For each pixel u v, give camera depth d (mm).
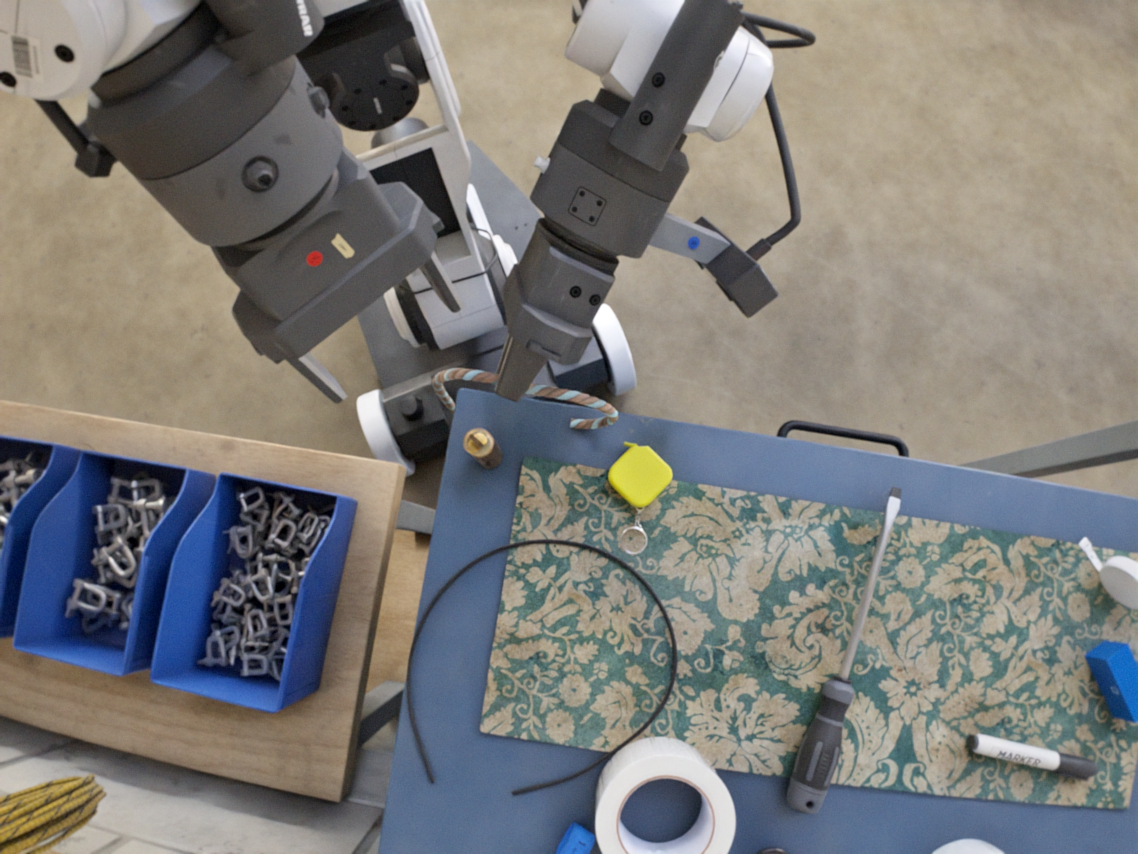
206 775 822
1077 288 1592
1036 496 603
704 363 1573
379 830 776
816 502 604
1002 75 1663
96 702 791
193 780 798
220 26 231
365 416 1365
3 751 732
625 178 402
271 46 227
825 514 600
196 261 1614
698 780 528
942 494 604
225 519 784
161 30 209
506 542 602
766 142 1638
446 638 593
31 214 1637
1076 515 601
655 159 375
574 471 606
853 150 1635
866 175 1627
